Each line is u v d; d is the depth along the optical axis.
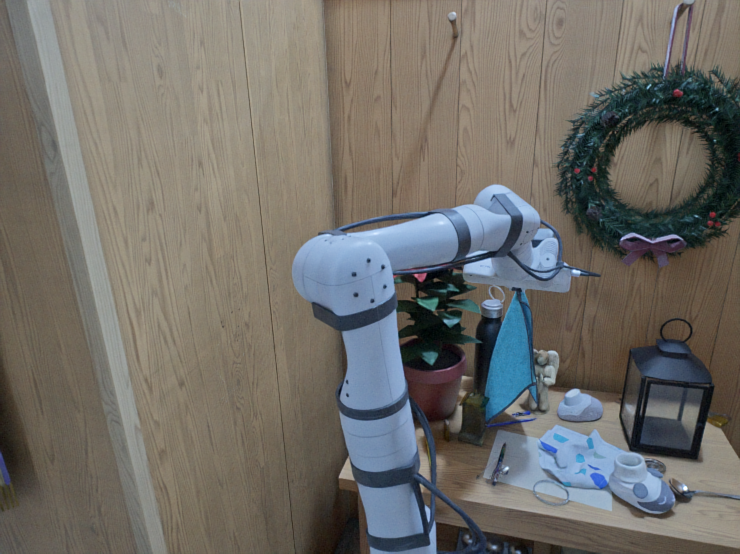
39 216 0.576
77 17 0.547
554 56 1.110
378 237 0.659
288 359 1.150
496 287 1.229
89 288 0.587
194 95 0.753
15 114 0.538
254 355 0.990
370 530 0.679
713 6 1.008
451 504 0.641
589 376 1.334
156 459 0.724
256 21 0.913
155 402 0.713
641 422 1.057
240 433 0.957
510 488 0.995
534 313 1.317
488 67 1.152
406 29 1.171
